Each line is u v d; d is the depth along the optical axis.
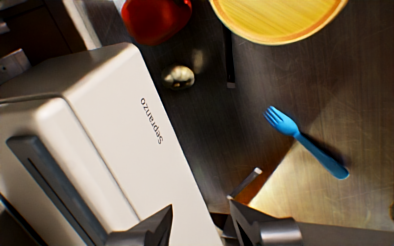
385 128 0.391
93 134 0.227
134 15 0.348
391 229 0.488
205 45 0.415
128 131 0.262
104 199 0.228
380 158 0.420
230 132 0.492
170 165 0.319
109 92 0.244
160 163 0.303
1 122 0.206
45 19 0.345
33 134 0.199
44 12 0.344
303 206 0.531
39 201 0.261
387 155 0.413
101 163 0.227
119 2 0.425
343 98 0.388
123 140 0.256
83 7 0.379
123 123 0.257
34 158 0.201
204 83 0.453
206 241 0.385
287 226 0.148
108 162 0.239
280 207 0.554
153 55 0.457
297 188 0.511
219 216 0.753
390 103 0.370
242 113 0.460
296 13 0.227
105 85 0.241
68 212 0.232
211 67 0.433
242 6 0.238
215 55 0.419
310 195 0.509
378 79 0.358
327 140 0.434
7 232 0.296
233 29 0.249
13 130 0.205
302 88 0.401
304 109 0.418
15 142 0.198
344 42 0.348
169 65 0.457
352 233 0.658
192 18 0.399
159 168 0.301
